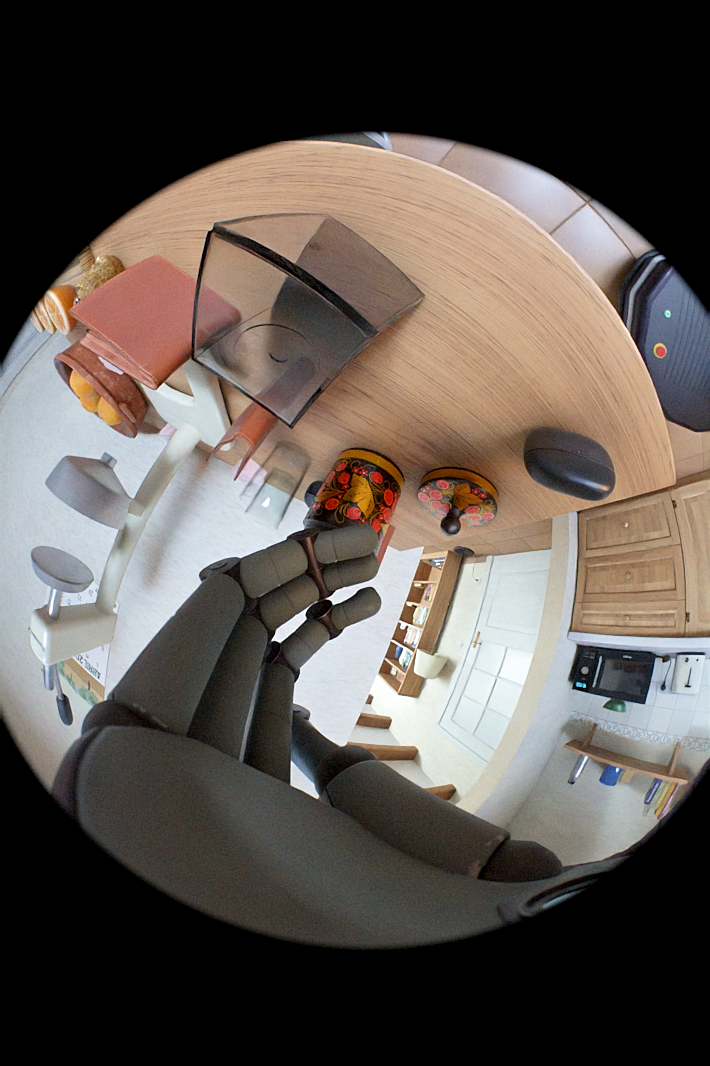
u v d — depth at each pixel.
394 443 0.199
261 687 0.059
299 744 0.053
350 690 0.443
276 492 0.455
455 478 0.189
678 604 0.326
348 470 0.214
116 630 0.269
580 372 0.067
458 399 0.129
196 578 0.368
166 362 0.078
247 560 0.064
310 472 0.320
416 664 2.187
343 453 0.233
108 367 0.113
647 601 0.487
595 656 0.724
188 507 0.379
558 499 0.163
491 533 1.955
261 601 0.076
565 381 0.078
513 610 1.805
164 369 0.079
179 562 0.358
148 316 0.052
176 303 0.061
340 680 0.440
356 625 0.474
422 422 0.163
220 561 0.065
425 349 0.104
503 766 0.616
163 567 0.343
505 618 1.846
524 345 0.074
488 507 0.200
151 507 0.232
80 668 0.188
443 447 0.179
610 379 0.057
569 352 0.062
